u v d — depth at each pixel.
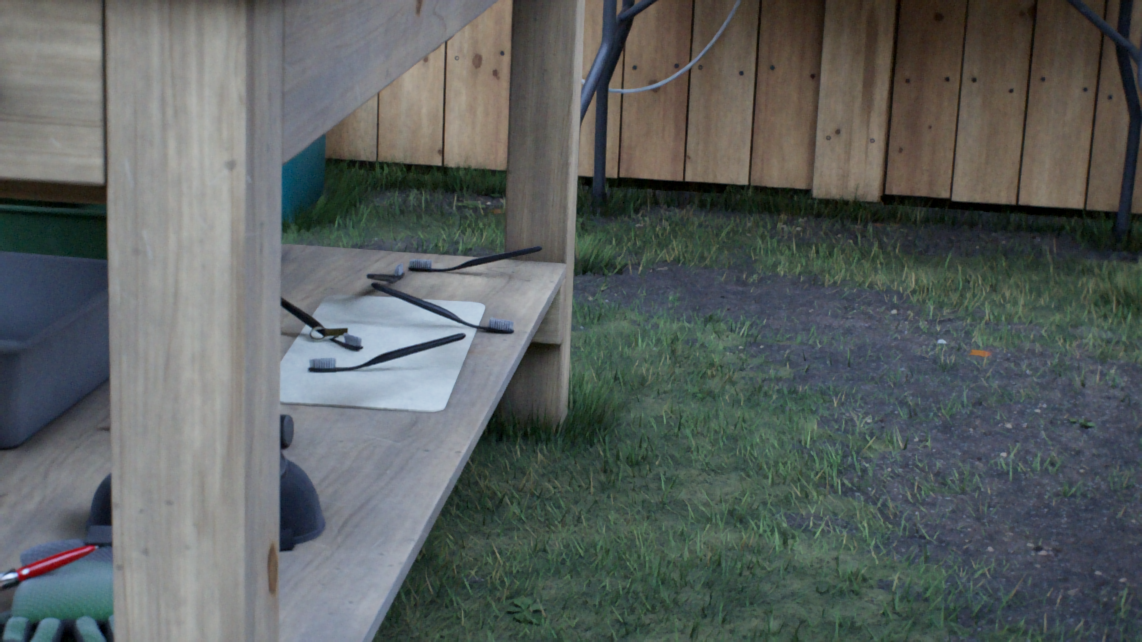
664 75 4.578
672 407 3.217
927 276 4.095
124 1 1.318
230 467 1.387
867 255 4.236
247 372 1.373
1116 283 3.926
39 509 2.055
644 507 2.838
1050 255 4.305
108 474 2.021
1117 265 4.245
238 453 1.384
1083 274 4.144
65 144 1.345
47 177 1.352
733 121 4.584
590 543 2.708
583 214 4.468
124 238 1.356
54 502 2.074
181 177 1.342
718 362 3.490
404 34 1.791
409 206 4.489
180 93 1.328
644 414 3.214
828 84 4.523
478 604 2.508
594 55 4.584
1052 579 2.659
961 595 2.598
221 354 1.368
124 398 1.383
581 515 2.800
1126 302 3.866
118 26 1.322
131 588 1.417
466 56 4.617
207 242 1.350
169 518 1.401
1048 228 4.487
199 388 1.376
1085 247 4.383
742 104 4.573
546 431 3.088
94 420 2.313
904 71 4.515
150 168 1.342
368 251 3.075
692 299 3.868
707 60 4.558
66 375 2.315
